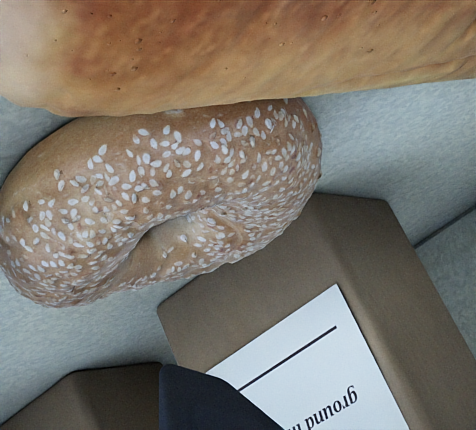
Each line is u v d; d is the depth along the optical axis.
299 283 0.332
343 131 0.302
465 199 0.421
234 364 0.346
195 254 0.276
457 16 0.135
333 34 0.125
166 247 0.273
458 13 0.134
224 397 0.171
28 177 0.225
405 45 0.136
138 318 0.375
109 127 0.220
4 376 0.369
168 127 0.218
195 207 0.233
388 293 0.331
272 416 0.335
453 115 0.329
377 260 0.339
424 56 0.142
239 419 0.166
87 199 0.221
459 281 0.435
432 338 0.336
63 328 0.350
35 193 0.224
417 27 0.133
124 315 0.366
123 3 0.104
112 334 0.379
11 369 0.365
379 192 0.366
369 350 0.314
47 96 0.118
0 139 0.223
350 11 0.122
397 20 0.129
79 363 0.393
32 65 0.110
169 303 0.366
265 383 0.337
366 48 0.132
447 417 0.312
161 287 0.356
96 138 0.220
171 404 0.162
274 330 0.336
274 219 0.263
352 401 0.317
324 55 0.129
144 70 0.115
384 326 0.316
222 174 0.227
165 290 0.360
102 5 0.103
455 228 0.438
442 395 0.318
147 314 0.376
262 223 0.263
